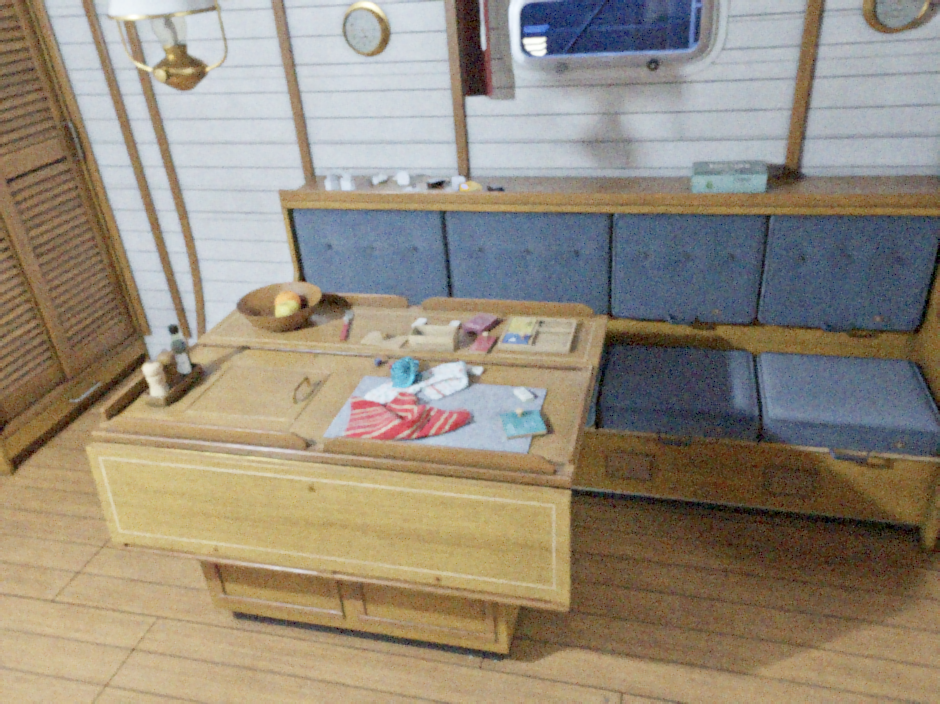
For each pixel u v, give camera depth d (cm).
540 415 180.3
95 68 302.7
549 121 269.8
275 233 318.9
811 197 230.9
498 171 283.1
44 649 223.8
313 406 190.7
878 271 237.5
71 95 309.0
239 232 323.0
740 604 219.3
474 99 272.4
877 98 242.3
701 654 205.9
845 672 198.7
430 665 208.6
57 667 217.9
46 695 210.3
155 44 291.8
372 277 282.1
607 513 255.5
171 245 335.4
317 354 214.0
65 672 216.2
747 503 243.7
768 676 199.0
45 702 208.4
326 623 213.6
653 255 253.1
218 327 233.3
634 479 249.1
